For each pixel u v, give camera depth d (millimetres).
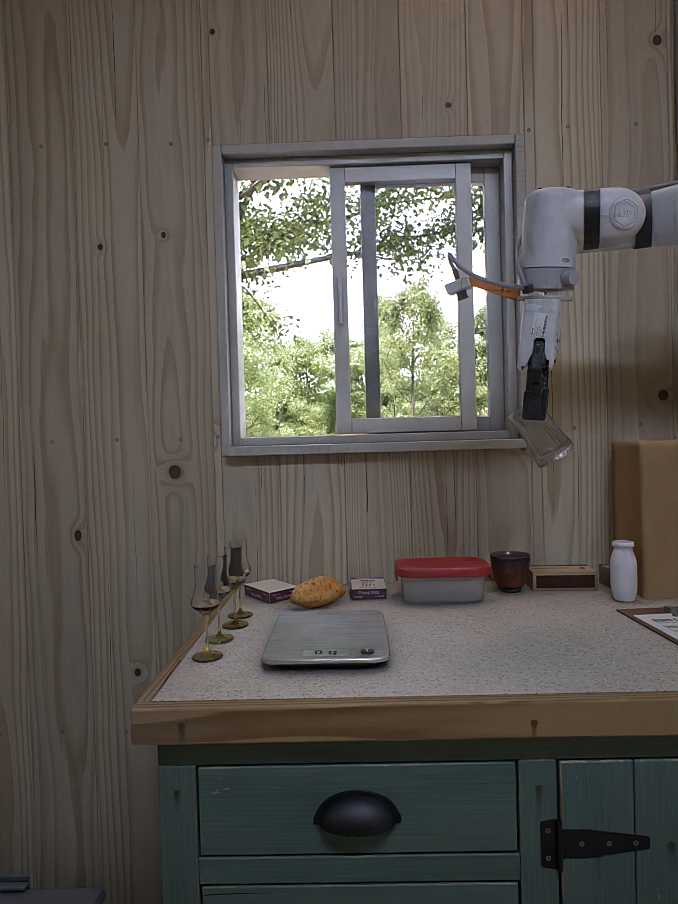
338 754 710
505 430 1253
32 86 1235
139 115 1232
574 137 1217
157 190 1235
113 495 1248
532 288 815
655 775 703
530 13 1214
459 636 896
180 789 714
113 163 1235
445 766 708
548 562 1233
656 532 1067
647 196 885
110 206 1237
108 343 1242
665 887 705
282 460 1240
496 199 1281
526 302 820
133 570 1250
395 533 1238
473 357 1260
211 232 1234
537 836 707
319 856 714
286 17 1223
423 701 680
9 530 1253
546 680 728
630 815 705
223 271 1233
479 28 1216
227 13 1225
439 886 710
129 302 1240
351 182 1260
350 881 712
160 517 1247
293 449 1209
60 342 1244
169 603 1250
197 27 1227
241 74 1227
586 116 1215
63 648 1256
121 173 1235
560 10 1213
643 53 1211
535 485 1231
